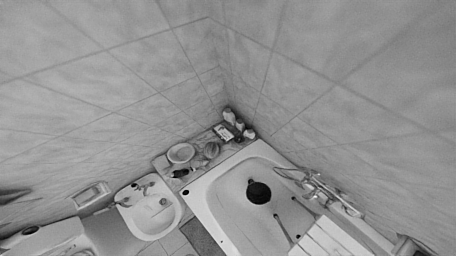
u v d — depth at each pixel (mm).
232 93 535
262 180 1071
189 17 253
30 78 199
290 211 973
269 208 982
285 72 239
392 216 384
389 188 290
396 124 172
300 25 161
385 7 106
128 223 744
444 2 88
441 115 134
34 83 207
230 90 523
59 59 200
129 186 831
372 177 303
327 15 136
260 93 368
